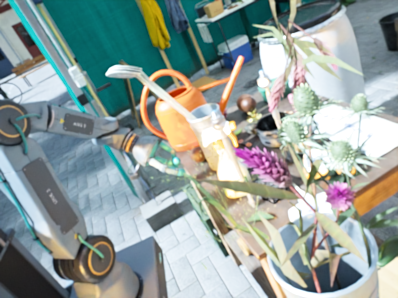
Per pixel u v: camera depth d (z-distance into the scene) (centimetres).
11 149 69.0
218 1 399.7
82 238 79.7
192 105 121.3
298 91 30.2
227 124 82.9
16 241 89.7
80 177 351.1
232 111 143.1
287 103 129.1
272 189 31.5
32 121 74.6
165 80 478.6
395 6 409.0
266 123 110.1
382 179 79.6
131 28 440.4
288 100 130.9
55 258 82.4
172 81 482.0
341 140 25.2
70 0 402.5
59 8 400.2
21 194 72.1
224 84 416.3
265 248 32.3
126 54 447.3
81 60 428.6
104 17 422.7
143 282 93.4
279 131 32.5
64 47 216.9
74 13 408.8
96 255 81.1
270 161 27.9
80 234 80.5
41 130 76.8
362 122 98.8
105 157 369.6
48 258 248.1
